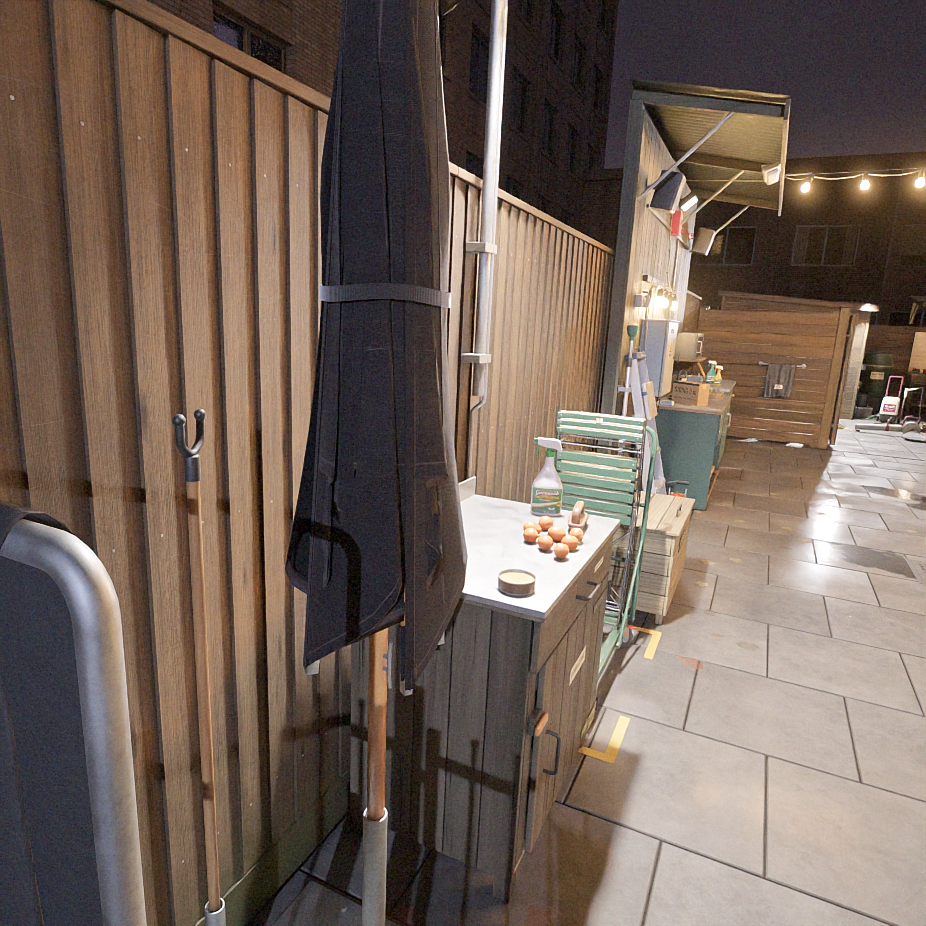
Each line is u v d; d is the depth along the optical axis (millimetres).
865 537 4941
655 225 4538
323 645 1149
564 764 1964
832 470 7393
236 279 1279
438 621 1185
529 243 2715
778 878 1795
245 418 1356
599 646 2227
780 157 4525
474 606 1555
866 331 11708
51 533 398
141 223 1071
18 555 400
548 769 1774
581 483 2984
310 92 1377
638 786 2136
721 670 2897
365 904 1386
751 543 4675
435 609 1172
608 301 4133
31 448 957
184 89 1110
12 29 859
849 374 11954
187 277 1169
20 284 912
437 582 1169
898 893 1762
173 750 1293
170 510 1210
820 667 2961
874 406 12995
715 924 1647
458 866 1788
